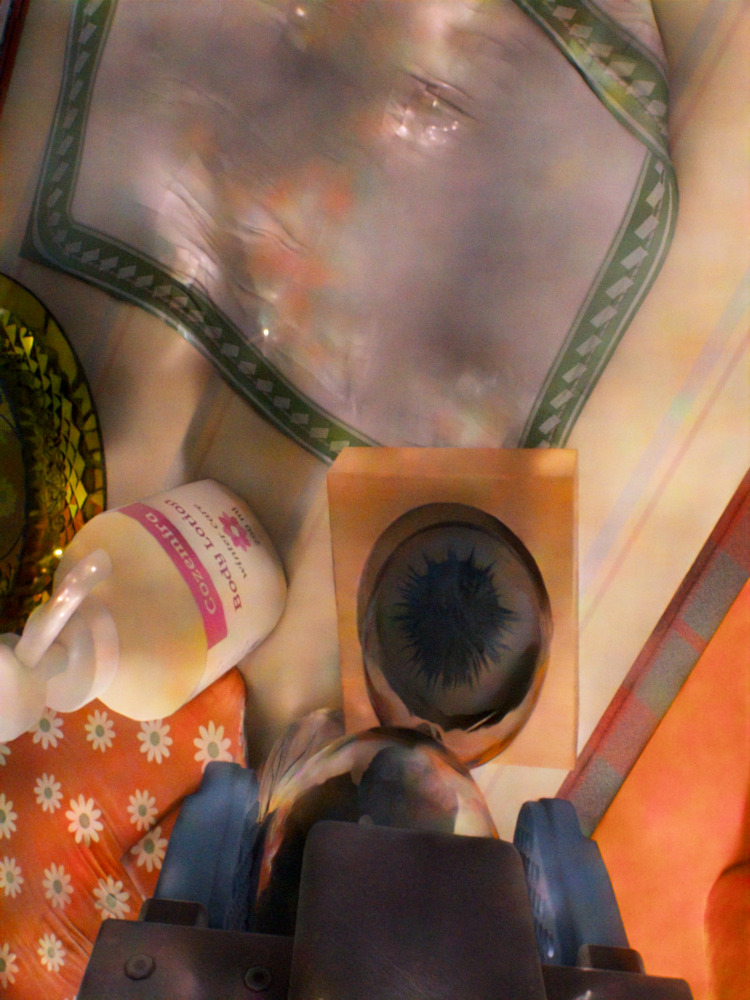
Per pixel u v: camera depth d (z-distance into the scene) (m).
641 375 0.416
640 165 0.402
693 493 0.415
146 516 0.396
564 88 0.410
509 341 0.428
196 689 0.391
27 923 0.532
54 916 0.526
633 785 1.242
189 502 0.430
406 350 0.440
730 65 0.394
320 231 0.439
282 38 0.440
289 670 0.475
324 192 0.440
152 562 0.378
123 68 0.457
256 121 0.446
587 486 0.427
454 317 0.433
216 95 0.449
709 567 0.419
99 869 0.515
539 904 0.189
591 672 0.435
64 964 0.528
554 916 0.178
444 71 0.423
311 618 0.469
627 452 0.421
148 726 0.498
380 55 0.430
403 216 0.434
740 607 1.184
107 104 0.459
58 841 0.520
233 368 0.461
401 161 0.432
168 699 0.379
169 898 0.169
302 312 0.445
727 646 1.193
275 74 0.443
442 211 0.430
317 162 0.441
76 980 0.527
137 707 0.376
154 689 0.373
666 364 0.413
